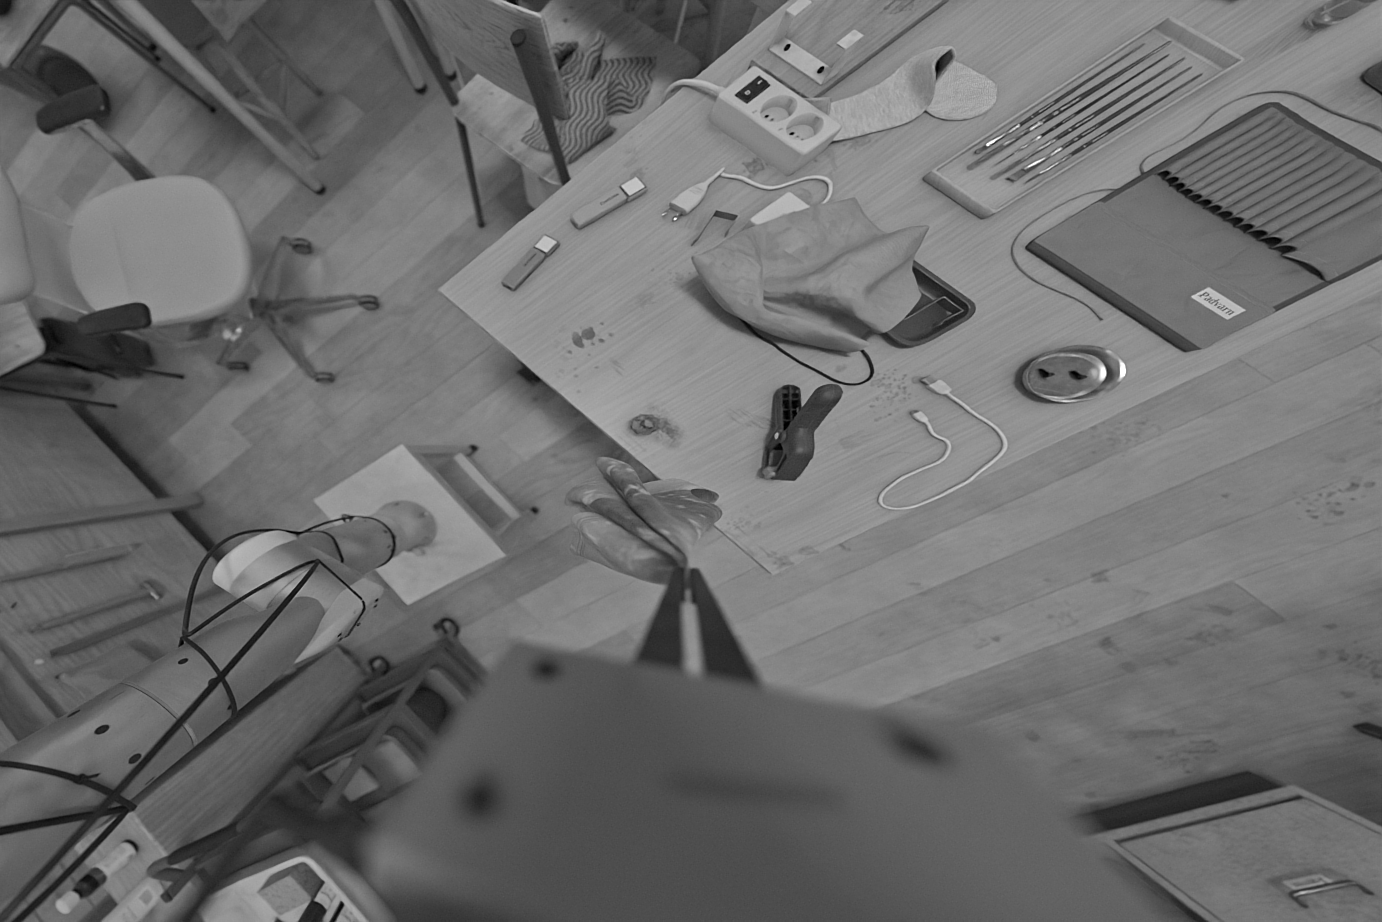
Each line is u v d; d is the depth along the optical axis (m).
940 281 0.488
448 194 1.369
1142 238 0.454
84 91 0.828
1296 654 0.985
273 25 1.461
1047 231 0.471
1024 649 1.112
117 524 1.425
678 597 0.171
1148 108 0.438
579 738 0.074
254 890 0.794
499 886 0.051
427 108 1.358
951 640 1.151
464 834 0.058
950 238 0.496
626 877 0.051
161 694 0.336
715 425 0.577
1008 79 0.469
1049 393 0.484
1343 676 0.970
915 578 1.157
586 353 0.610
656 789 0.063
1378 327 0.904
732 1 1.129
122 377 1.789
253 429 1.650
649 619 1.346
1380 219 0.408
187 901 0.076
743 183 0.541
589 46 0.822
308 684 1.373
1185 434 0.995
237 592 0.496
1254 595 0.993
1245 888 0.867
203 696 0.256
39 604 1.091
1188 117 0.438
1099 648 1.074
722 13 1.005
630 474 0.375
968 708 1.157
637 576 0.246
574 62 0.830
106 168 1.700
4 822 0.249
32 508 1.273
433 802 0.063
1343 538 0.948
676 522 0.273
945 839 0.053
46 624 1.044
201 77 1.013
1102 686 1.080
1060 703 1.105
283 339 1.412
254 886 0.793
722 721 0.075
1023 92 0.467
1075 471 1.051
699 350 0.573
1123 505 1.035
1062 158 0.458
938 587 1.146
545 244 0.597
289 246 1.531
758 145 0.521
